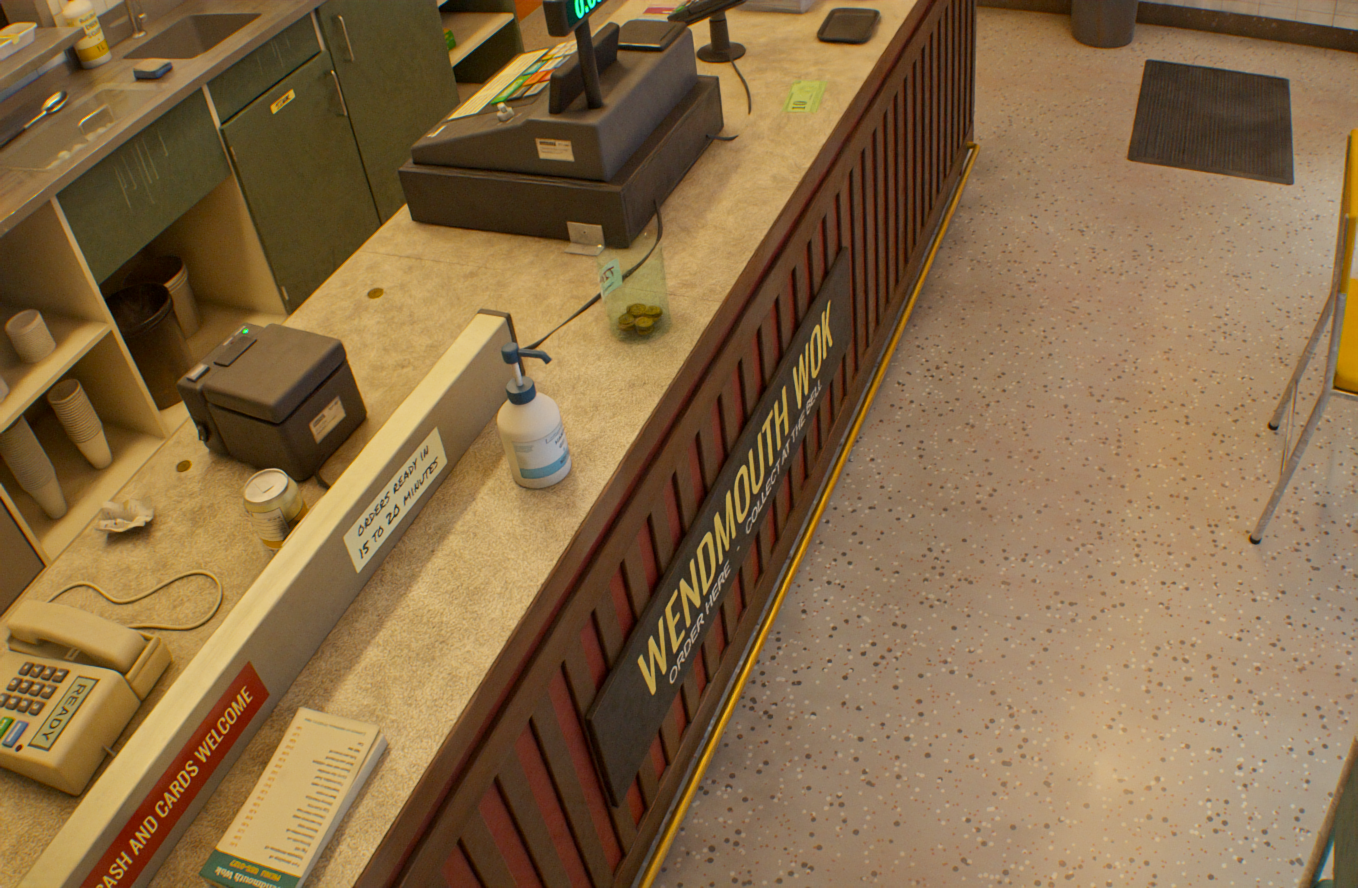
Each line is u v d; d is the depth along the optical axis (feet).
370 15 10.898
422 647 4.092
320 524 4.123
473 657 4.035
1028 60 14.054
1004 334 10.010
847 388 8.583
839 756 7.112
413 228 6.293
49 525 8.961
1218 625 7.456
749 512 6.756
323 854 3.493
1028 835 6.534
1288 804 6.399
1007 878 6.350
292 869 3.393
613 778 5.537
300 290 10.827
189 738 3.545
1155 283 10.337
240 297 10.903
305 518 4.159
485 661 4.017
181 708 3.551
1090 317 10.062
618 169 5.794
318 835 3.483
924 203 10.036
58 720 3.728
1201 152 11.976
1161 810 6.518
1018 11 15.258
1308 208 11.035
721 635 6.946
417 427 4.481
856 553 8.345
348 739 3.747
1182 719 6.962
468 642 4.088
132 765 3.396
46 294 8.902
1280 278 10.209
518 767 4.648
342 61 10.678
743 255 5.713
